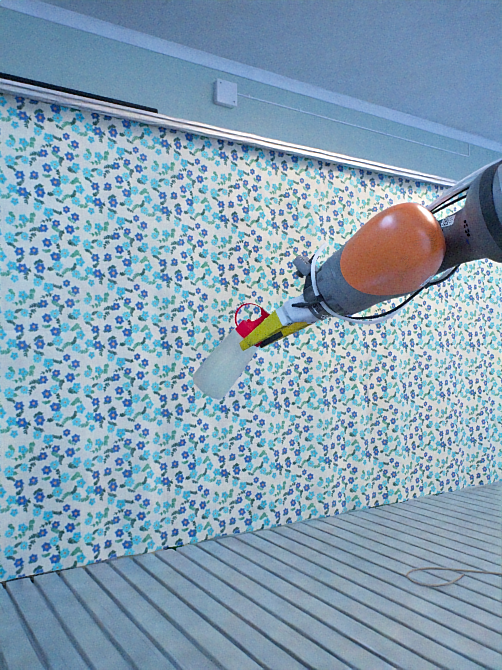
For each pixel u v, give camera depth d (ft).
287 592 3.346
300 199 4.858
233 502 4.450
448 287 5.807
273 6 5.886
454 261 3.014
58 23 5.954
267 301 4.656
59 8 5.866
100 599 3.275
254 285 4.589
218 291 4.432
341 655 2.645
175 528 4.176
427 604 3.169
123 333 4.012
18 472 3.633
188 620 3.007
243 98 7.160
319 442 4.870
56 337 3.757
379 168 5.220
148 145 4.157
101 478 3.918
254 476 4.535
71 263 3.823
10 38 5.708
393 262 2.746
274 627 2.921
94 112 3.908
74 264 3.835
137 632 2.882
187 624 2.962
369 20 6.151
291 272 4.801
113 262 3.992
